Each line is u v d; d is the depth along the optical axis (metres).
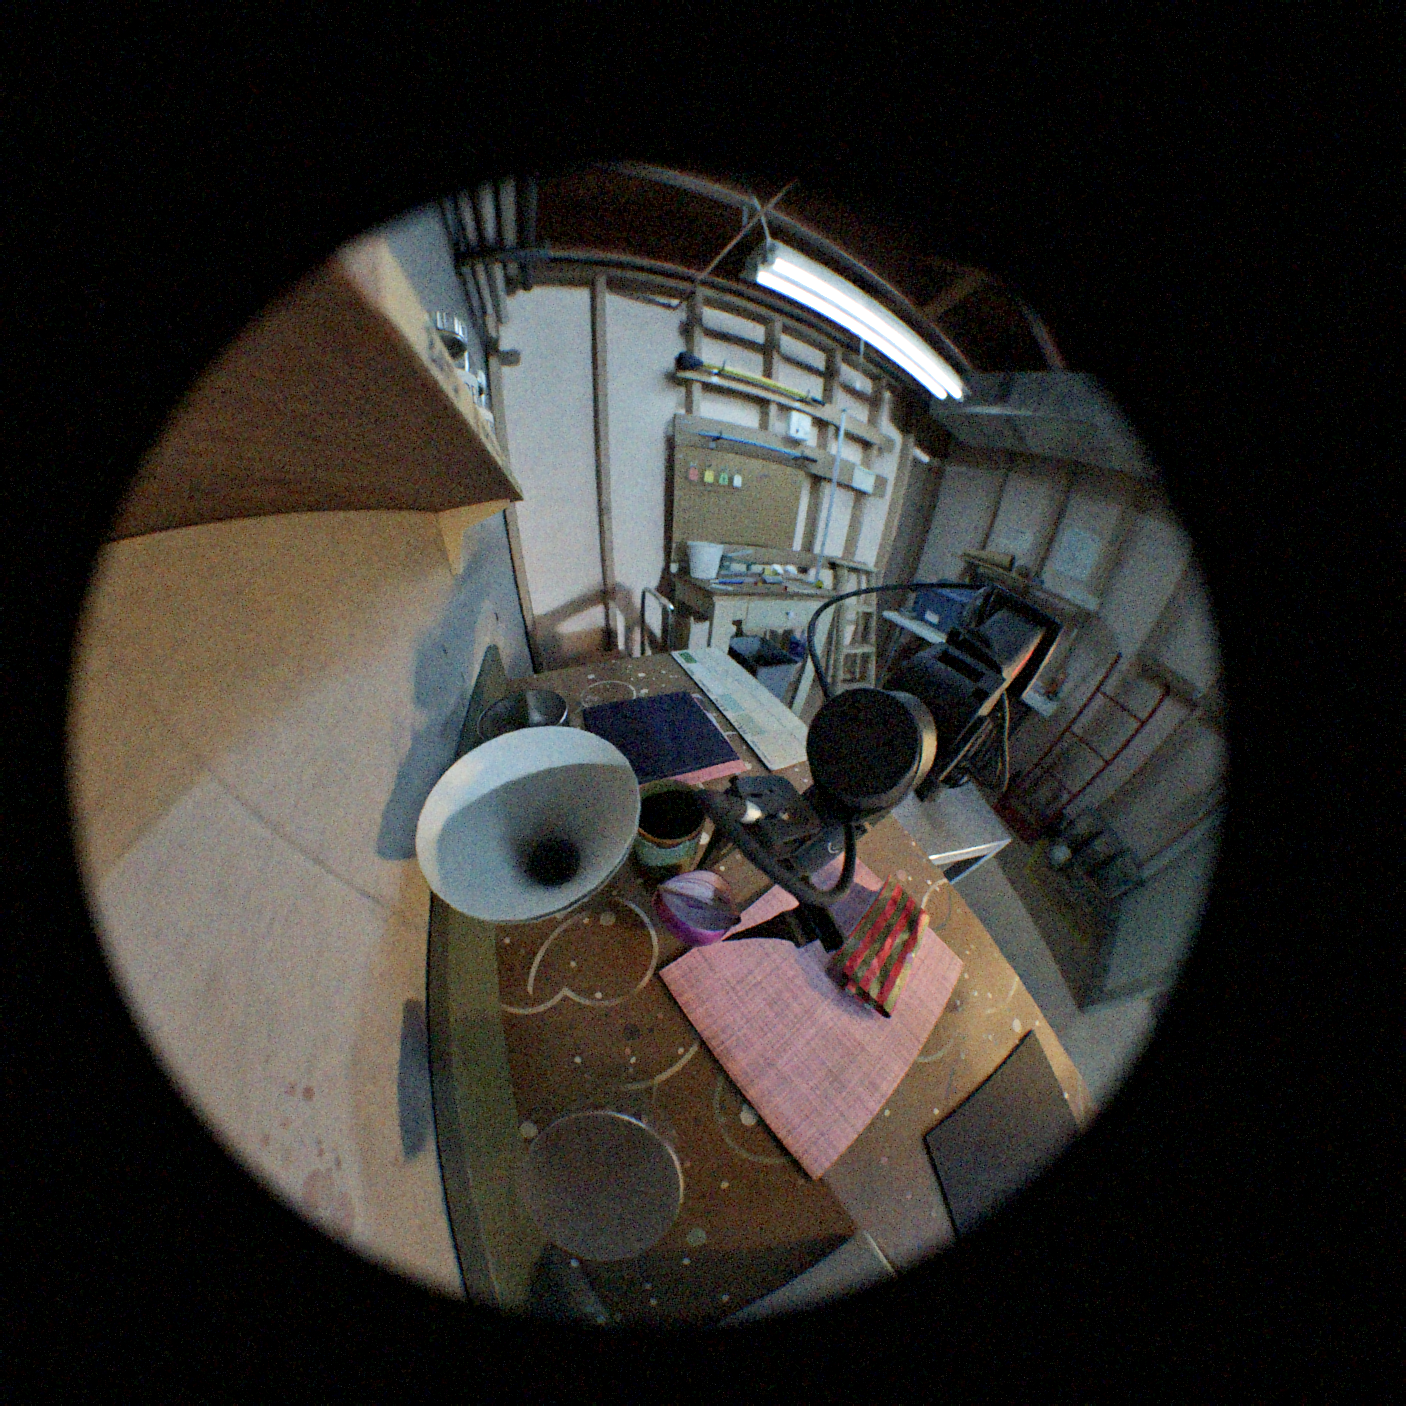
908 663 0.164
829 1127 0.117
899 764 0.117
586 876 0.178
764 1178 0.096
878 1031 0.168
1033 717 1.147
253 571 0.068
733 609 1.098
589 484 1.028
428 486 0.151
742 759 0.444
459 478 0.154
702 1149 0.120
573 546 1.191
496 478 0.185
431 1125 0.080
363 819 0.145
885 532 1.495
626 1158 0.067
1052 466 0.540
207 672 0.051
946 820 0.435
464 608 0.435
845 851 0.145
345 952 0.096
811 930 0.174
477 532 0.548
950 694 0.139
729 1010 0.204
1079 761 0.868
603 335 0.570
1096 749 0.759
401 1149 0.055
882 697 0.130
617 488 1.071
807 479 1.206
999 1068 0.101
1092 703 0.759
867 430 0.954
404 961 0.138
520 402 0.719
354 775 0.145
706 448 0.956
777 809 0.157
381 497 0.135
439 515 0.316
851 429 0.949
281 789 0.087
